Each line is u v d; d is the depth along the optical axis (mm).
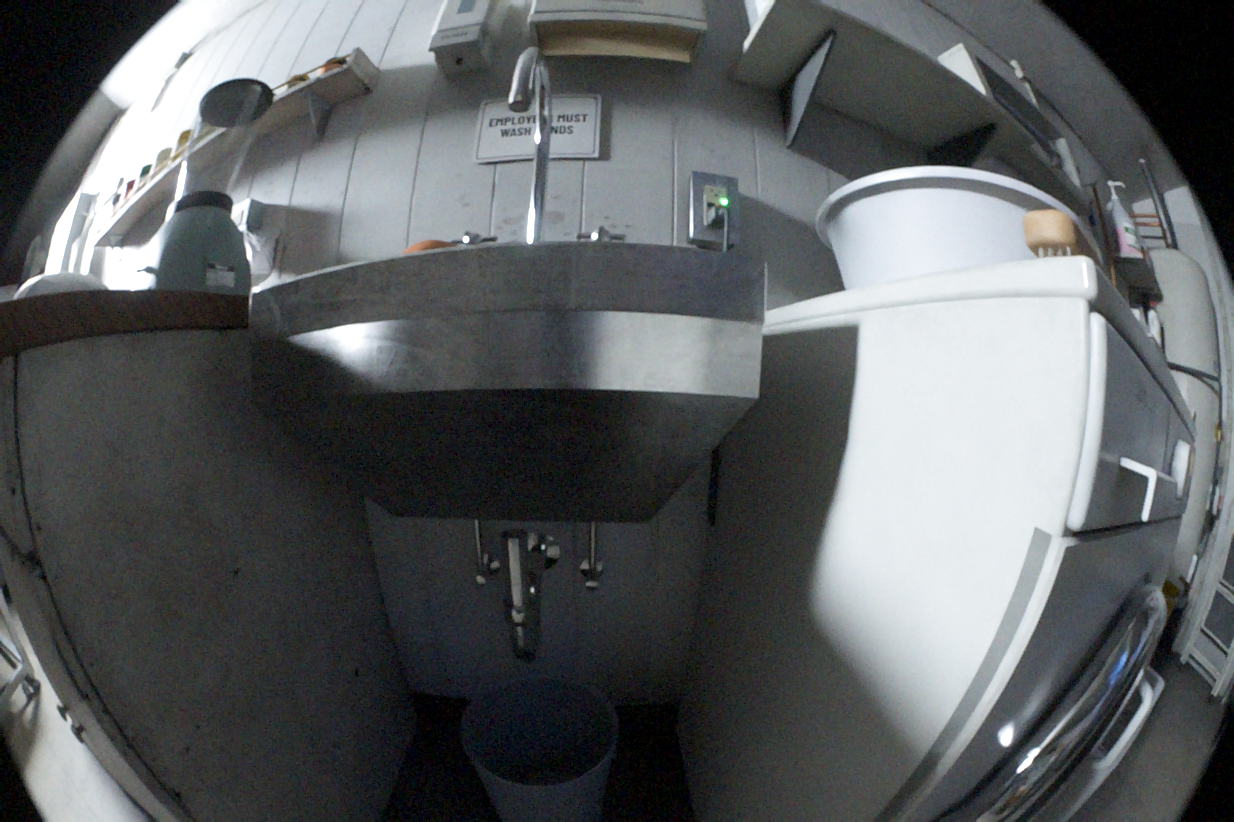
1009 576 128
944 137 381
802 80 362
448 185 494
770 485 429
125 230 338
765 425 442
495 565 683
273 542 394
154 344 182
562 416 286
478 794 636
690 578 712
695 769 634
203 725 219
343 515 569
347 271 222
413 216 506
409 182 485
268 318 225
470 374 253
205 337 250
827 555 308
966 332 150
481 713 597
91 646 104
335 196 475
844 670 264
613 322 248
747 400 269
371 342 242
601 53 367
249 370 331
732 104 460
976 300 138
